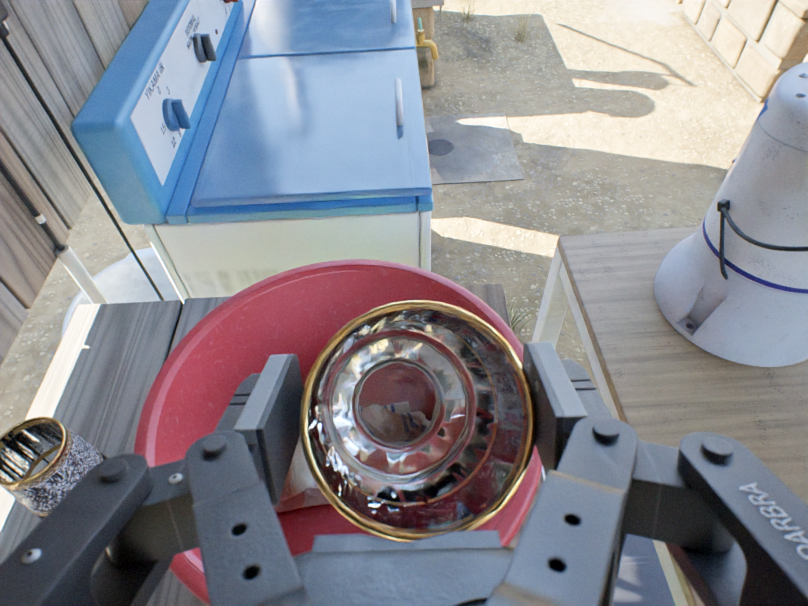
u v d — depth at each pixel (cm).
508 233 199.1
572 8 318.6
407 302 14.0
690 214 201.2
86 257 200.6
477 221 204.1
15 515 56.6
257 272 90.2
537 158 227.5
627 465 9.9
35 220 69.8
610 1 322.2
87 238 207.4
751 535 8.4
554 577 7.4
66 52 79.1
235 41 116.2
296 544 53.0
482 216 205.7
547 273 185.5
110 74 77.1
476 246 195.5
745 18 249.1
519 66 278.0
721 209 57.1
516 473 13.4
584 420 11.2
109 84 75.3
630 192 210.8
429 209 80.5
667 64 272.1
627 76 266.6
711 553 10.4
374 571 8.4
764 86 240.3
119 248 203.0
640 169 219.6
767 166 51.7
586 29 300.7
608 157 225.7
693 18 292.2
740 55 257.2
